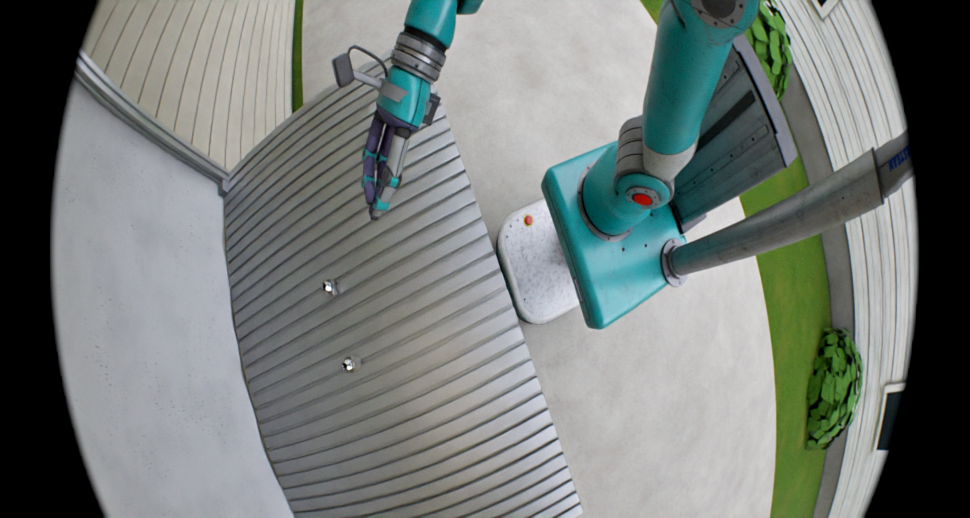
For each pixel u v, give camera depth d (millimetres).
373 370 619
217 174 632
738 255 319
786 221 206
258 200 685
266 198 686
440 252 660
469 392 619
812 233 163
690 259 445
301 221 674
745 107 276
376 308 641
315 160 700
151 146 324
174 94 482
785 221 208
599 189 467
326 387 610
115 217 183
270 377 609
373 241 677
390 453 588
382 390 623
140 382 203
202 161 551
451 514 565
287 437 584
